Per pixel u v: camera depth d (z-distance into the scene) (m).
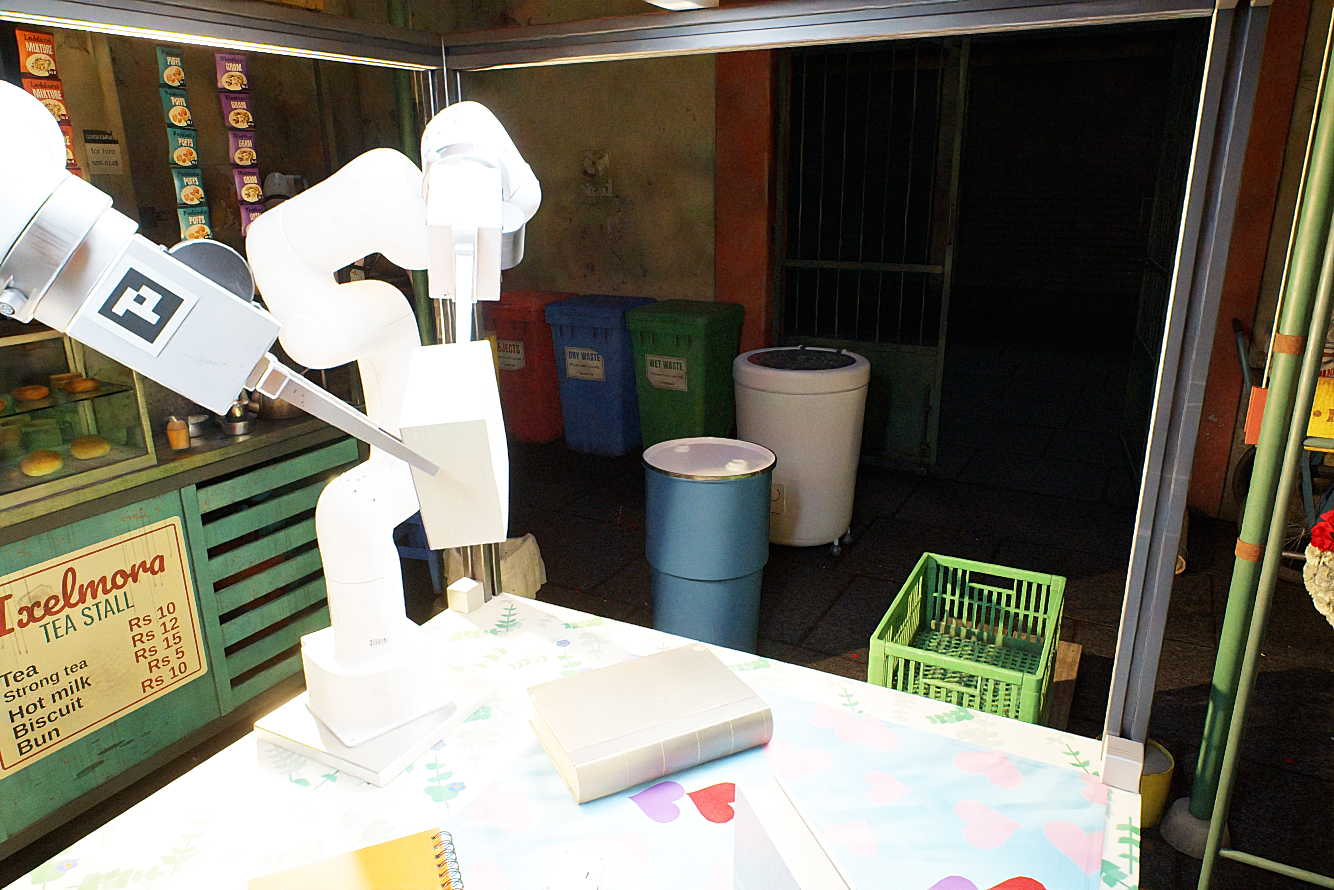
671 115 4.762
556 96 5.070
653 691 1.025
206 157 4.945
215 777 0.961
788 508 3.551
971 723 1.038
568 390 4.906
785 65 4.445
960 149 4.156
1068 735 1.014
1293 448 1.532
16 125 0.450
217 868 0.835
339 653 1.007
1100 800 0.909
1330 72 1.630
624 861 0.837
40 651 1.976
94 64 3.177
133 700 2.180
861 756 0.982
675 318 4.406
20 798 1.981
